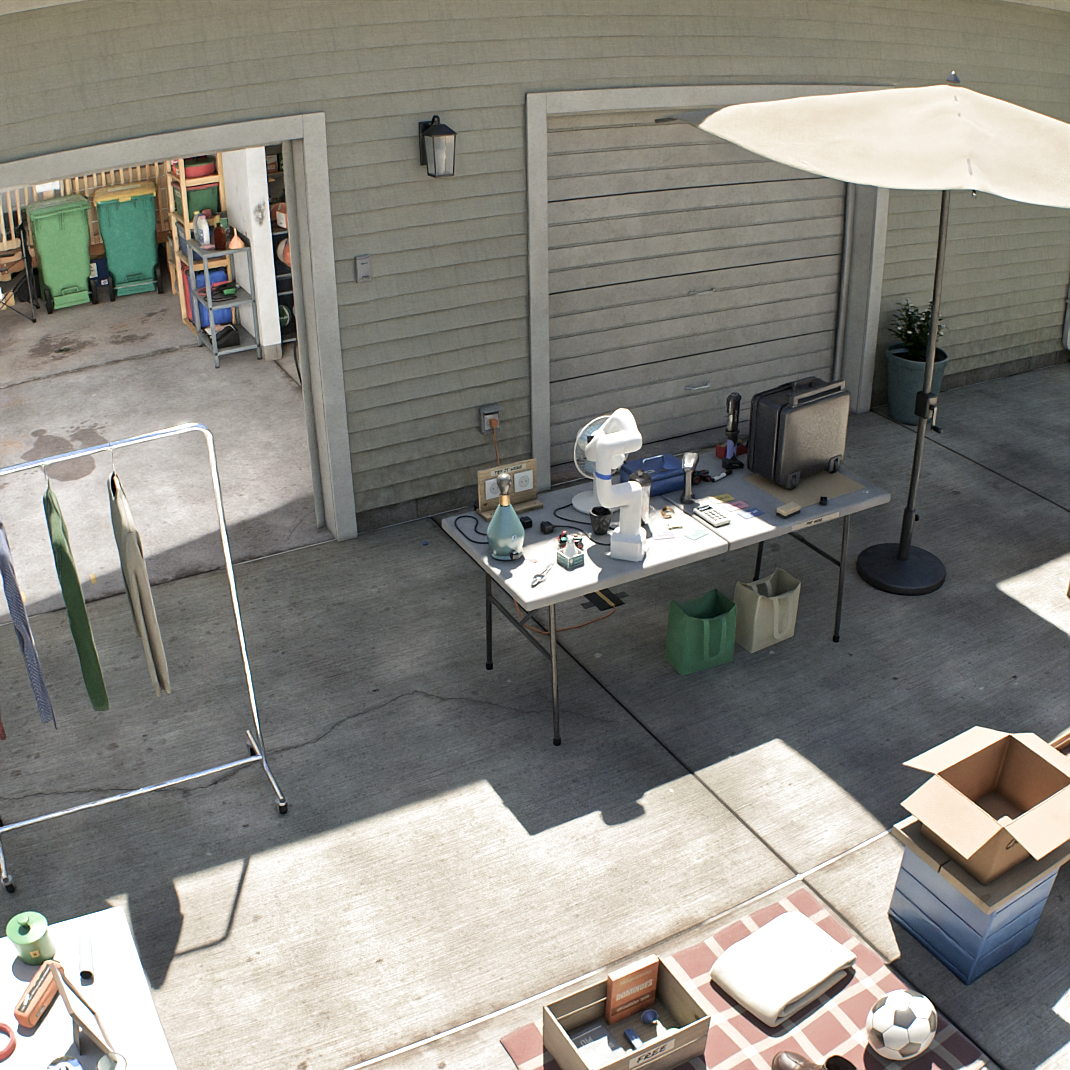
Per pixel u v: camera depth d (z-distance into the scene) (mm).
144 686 4783
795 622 5178
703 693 4703
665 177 6288
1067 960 3241
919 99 4352
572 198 6065
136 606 3396
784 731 4452
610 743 4420
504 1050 3103
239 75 4717
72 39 4278
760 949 3300
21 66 4208
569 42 5417
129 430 7472
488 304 5848
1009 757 3327
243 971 3363
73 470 6897
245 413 7676
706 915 3578
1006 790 3364
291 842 3920
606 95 5604
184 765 4301
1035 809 2987
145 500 6471
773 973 3197
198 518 6244
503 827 3995
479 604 5379
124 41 4393
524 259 5837
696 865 3794
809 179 6791
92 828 3947
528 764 4314
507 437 6237
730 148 6414
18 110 4292
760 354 7185
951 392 7884
